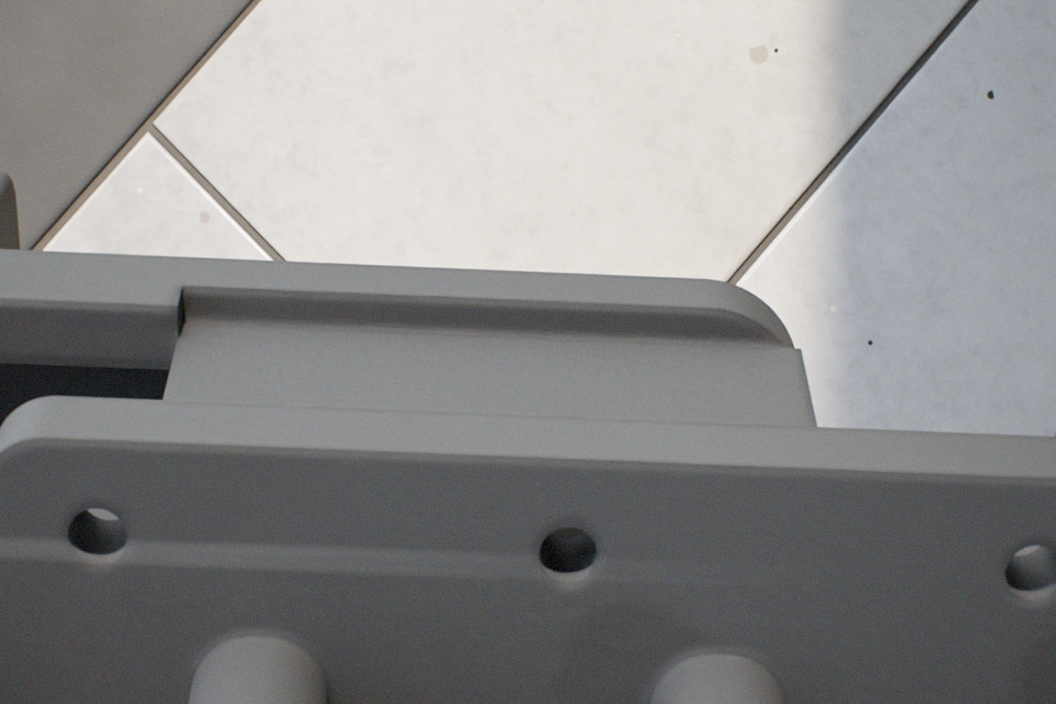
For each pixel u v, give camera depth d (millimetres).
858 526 110
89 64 1115
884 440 111
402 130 1100
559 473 108
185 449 108
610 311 120
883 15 1093
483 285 121
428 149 1098
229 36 1114
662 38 1098
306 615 111
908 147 1083
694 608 111
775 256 1079
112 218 1103
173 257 122
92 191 1107
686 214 1085
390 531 109
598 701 113
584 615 111
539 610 111
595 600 111
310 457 108
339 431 109
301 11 1112
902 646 112
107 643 112
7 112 1114
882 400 1066
